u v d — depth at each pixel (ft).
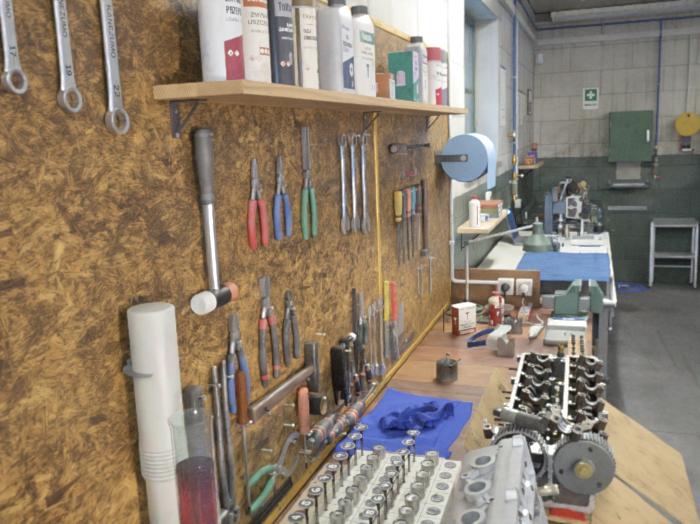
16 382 2.533
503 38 15.906
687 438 11.922
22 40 2.519
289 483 4.861
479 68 15.279
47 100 2.642
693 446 11.618
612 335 17.941
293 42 3.947
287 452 4.842
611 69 22.864
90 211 2.885
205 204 3.625
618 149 22.477
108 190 2.989
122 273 3.092
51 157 2.670
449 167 9.058
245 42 3.554
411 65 6.432
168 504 3.144
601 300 9.099
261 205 4.293
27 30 2.540
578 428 4.344
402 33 7.384
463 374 7.321
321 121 5.291
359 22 5.090
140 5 3.165
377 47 6.590
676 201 22.933
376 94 5.724
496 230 15.561
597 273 10.314
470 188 12.144
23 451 2.572
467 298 9.857
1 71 2.434
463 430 5.950
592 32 22.848
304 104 4.365
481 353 7.986
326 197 5.429
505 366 7.516
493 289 10.049
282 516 4.708
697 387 14.196
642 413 13.029
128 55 3.093
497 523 3.237
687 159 22.588
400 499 4.595
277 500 4.671
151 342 2.988
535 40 22.535
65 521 2.788
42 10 2.607
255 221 4.298
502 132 16.135
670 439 11.910
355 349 6.118
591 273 10.343
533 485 3.993
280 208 4.637
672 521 9.453
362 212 6.284
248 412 4.185
